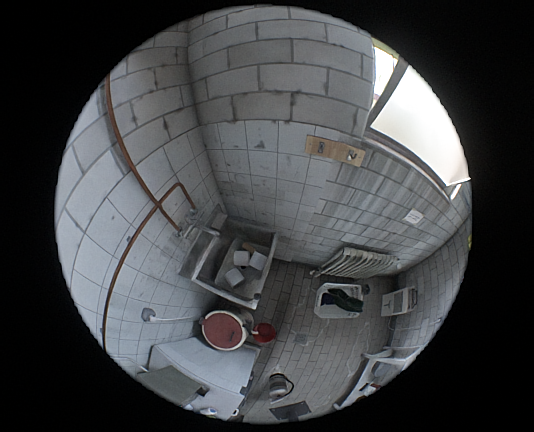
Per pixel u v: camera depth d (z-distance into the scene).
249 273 0.963
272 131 0.458
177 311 0.545
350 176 0.485
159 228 0.440
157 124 0.285
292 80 0.267
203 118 0.464
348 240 0.842
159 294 0.425
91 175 0.097
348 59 0.114
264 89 0.320
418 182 0.291
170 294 0.506
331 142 0.398
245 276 0.947
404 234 0.557
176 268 0.565
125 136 0.180
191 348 0.429
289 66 0.222
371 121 0.300
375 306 0.945
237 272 0.875
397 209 0.470
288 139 0.466
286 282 1.364
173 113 0.327
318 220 0.788
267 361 0.730
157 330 0.335
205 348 0.518
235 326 0.630
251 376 0.349
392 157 0.315
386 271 1.062
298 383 0.446
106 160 0.142
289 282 1.361
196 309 0.762
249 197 0.828
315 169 0.532
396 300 0.683
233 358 0.513
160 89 0.199
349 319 0.944
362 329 0.794
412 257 0.678
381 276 1.197
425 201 0.311
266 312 1.143
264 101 0.362
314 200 0.675
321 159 0.484
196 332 0.734
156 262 0.427
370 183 0.461
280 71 0.247
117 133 0.133
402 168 0.315
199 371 0.228
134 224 0.309
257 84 0.307
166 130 0.339
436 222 0.301
